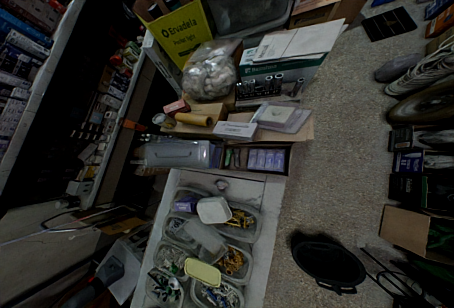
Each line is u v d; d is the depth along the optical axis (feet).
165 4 1.342
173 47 1.655
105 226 2.723
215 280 1.241
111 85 2.616
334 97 3.564
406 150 2.653
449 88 2.171
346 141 3.268
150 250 1.831
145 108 4.417
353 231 2.896
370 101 3.246
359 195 2.977
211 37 1.476
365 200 2.923
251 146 1.543
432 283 2.098
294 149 3.683
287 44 1.013
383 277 2.601
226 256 1.277
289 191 3.522
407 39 3.214
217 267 1.266
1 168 1.607
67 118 2.406
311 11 1.130
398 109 2.808
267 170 1.341
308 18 1.185
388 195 2.800
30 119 1.731
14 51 1.611
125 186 4.319
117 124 2.773
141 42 2.939
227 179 1.629
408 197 2.445
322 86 3.735
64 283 3.279
